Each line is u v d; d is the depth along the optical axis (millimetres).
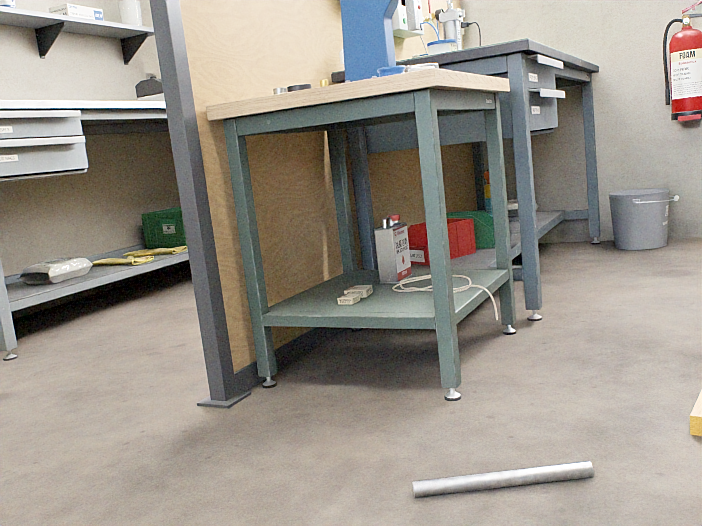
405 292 1858
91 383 2051
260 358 1816
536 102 2190
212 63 1748
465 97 1703
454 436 1401
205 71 1723
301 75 2133
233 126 1711
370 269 2393
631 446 1271
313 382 1830
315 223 2185
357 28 1870
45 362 2354
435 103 1501
